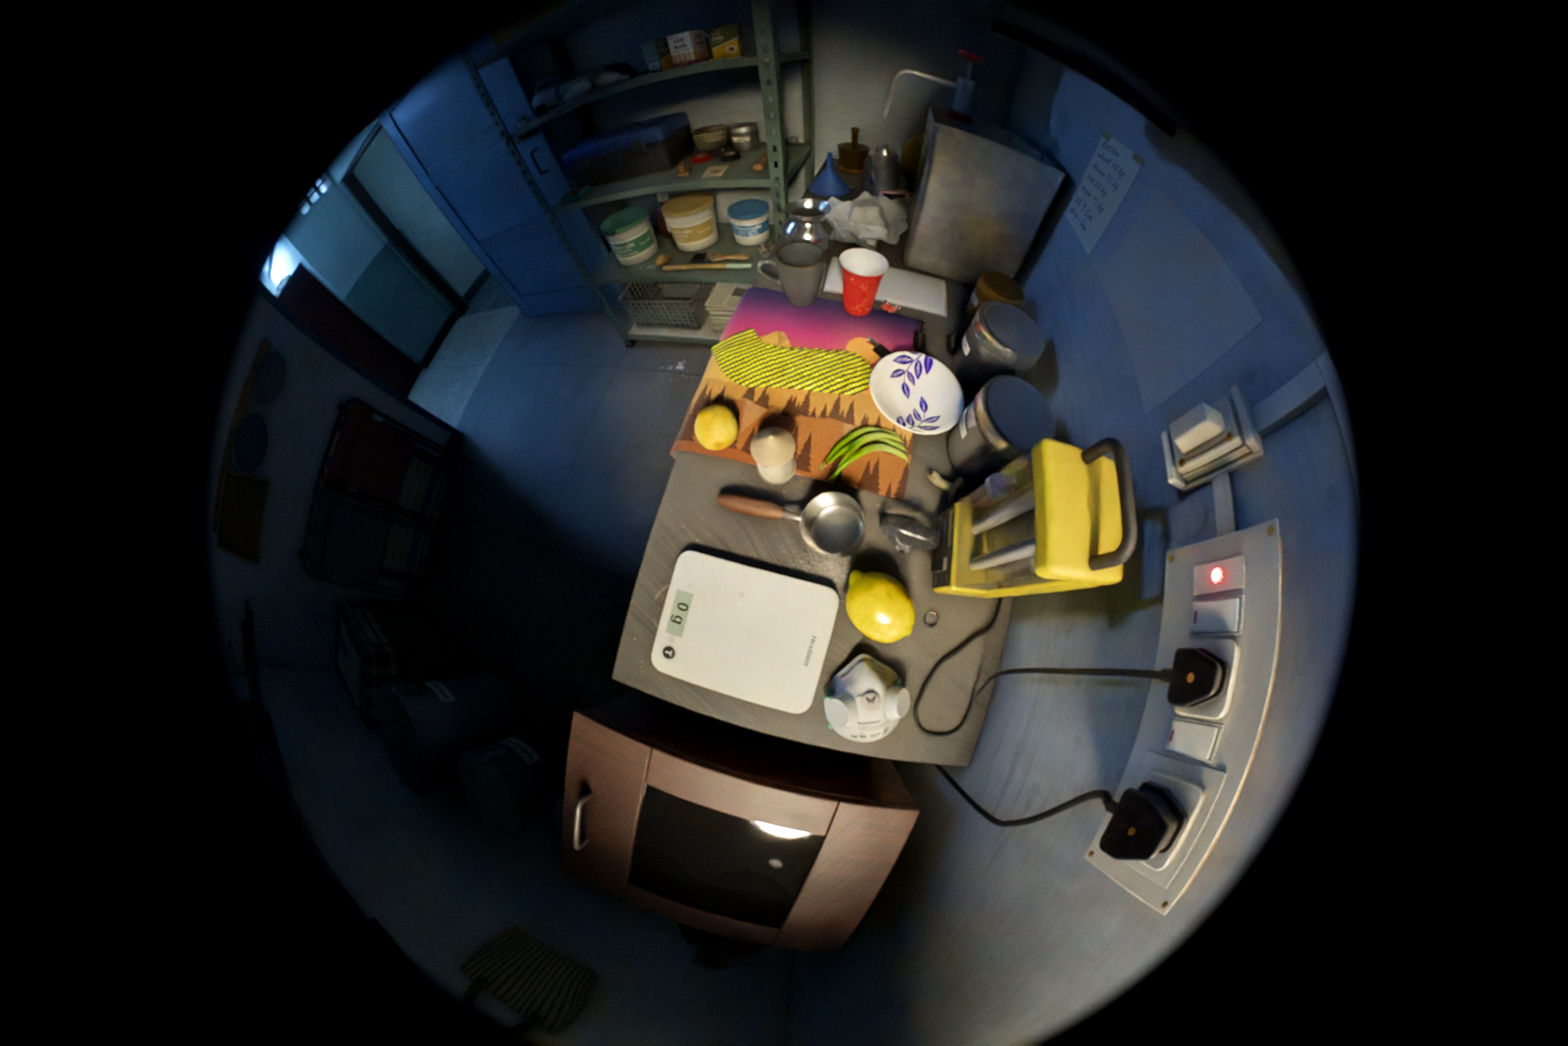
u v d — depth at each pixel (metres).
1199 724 0.084
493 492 1.427
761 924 0.298
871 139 0.644
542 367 1.579
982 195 0.364
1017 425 0.366
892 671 0.429
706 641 0.442
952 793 0.403
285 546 0.390
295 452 0.408
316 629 0.566
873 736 0.386
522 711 1.066
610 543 1.331
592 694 1.201
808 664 0.429
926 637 0.444
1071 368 0.366
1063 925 0.086
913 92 0.417
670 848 0.420
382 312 1.082
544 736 0.912
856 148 0.636
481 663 1.148
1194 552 0.134
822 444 0.506
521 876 0.526
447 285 1.548
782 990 0.376
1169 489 0.187
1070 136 0.186
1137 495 0.233
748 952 0.442
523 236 1.024
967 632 0.441
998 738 0.362
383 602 1.024
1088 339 0.318
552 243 1.108
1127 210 0.159
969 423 0.416
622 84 0.297
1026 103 0.249
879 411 0.514
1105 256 0.241
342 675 0.605
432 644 1.035
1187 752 0.083
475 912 0.259
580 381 1.526
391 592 1.138
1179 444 0.144
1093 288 0.287
